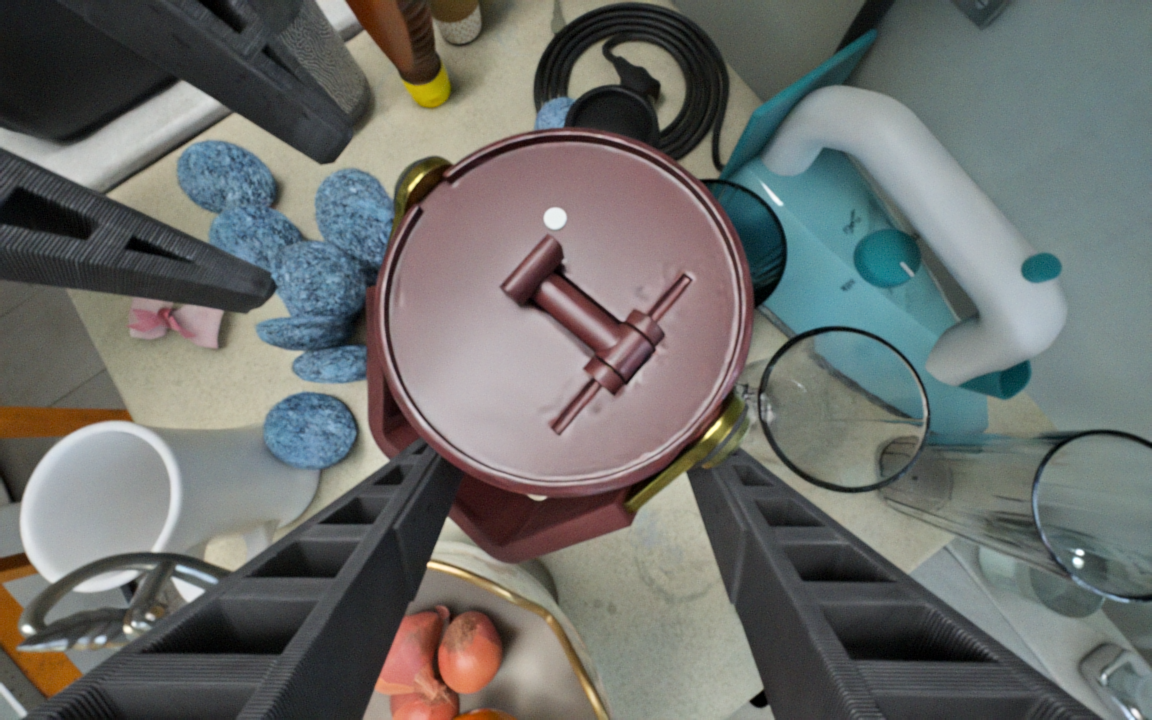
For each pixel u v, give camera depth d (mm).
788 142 256
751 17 379
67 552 225
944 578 457
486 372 78
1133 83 216
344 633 54
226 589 55
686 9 438
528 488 73
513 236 82
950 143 304
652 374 77
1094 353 307
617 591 314
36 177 52
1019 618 407
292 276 295
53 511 228
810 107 236
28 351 1413
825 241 273
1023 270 197
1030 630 405
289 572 63
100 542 239
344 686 54
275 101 79
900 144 208
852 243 272
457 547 194
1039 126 257
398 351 80
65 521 231
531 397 77
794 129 247
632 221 82
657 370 77
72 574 147
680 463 76
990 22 248
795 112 245
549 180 84
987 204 202
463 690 218
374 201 295
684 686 302
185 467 226
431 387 78
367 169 376
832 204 276
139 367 356
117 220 57
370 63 393
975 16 247
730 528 72
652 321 75
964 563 417
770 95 413
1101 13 211
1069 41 226
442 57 391
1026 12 233
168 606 158
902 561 309
